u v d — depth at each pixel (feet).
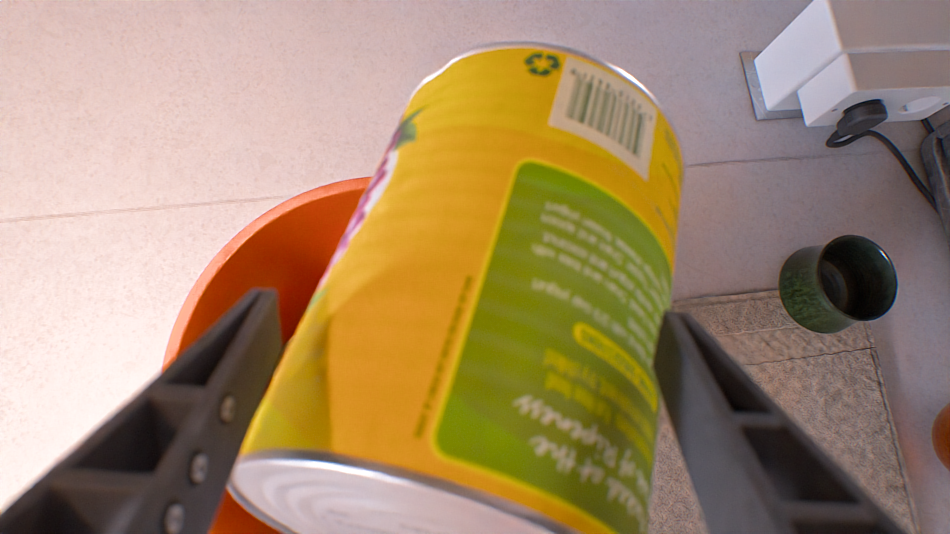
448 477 0.296
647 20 2.615
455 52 2.471
